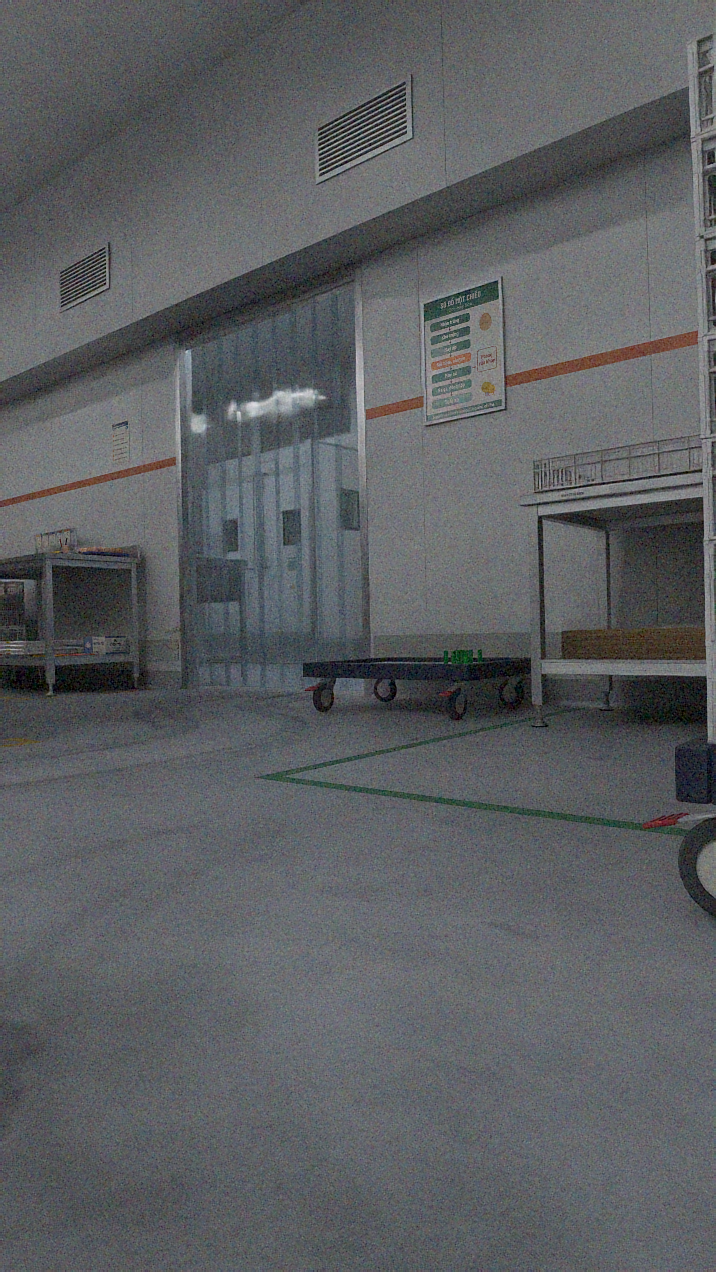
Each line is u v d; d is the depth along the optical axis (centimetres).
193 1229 47.4
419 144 363.3
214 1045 69.3
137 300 498.7
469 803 163.3
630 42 301.0
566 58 317.5
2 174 549.6
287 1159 53.8
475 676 308.0
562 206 352.1
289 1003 77.0
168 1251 45.6
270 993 79.3
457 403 387.5
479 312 378.5
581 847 128.8
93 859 128.6
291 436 1101.6
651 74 296.5
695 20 285.7
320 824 148.9
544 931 93.7
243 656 595.2
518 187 356.3
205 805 167.7
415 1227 47.2
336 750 240.7
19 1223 48.0
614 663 266.1
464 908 102.2
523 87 329.8
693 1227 46.3
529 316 363.8
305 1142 55.6
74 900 108.7
